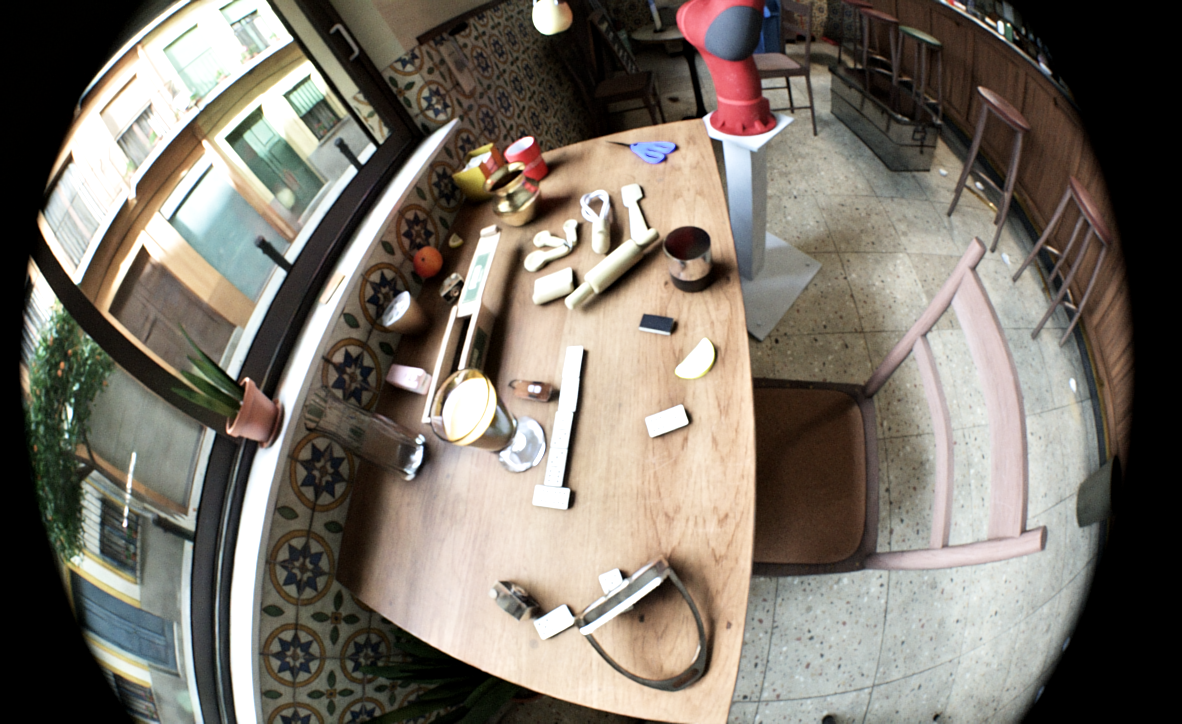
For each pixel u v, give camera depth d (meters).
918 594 0.563
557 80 1.681
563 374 0.516
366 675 0.516
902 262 1.049
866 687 0.499
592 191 0.709
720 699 0.247
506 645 0.356
